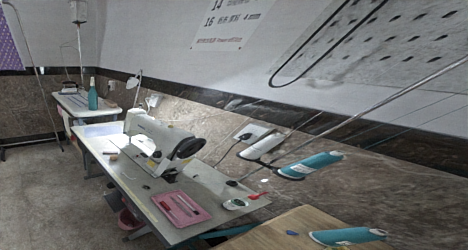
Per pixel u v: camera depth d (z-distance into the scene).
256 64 0.537
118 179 0.618
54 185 1.529
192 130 0.848
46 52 1.321
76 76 1.559
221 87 0.658
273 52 0.492
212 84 0.684
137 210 0.526
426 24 0.300
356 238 0.348
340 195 0.477
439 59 0.302
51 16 1.145
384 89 0.364
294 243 0.405
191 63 0.728
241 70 0.579
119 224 1.107
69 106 1.137
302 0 0.412
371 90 0.378
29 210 1.286
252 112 0.580
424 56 0.311
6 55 1.102
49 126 1.981
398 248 0.423
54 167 1.762
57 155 1.964
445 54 0.296
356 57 0.372
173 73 0.830
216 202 0.533
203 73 0.699
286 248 0.394
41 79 1.477
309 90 0.460
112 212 1.287
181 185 0.598
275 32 0.473
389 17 0.325
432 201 0.359
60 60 1.406
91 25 1.266
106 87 1.505
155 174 0.632
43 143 2.196
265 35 0.493
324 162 0.362
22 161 1.843
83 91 1.560
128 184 0.597
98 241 1.089
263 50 0.510
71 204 1.345
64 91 1.429
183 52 0.740
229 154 0.723
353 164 0.434
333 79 0.411
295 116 0.489
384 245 0.405
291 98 0.497
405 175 0.375
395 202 0.400
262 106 0.549
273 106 0.524
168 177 0.630
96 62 1.516
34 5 1.072
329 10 0.379
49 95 1.635
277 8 0.453
